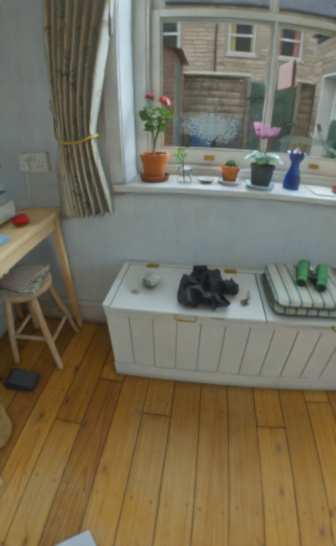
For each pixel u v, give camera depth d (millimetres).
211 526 739
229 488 850
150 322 1069
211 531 725
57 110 879
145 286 1142
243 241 1209
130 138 1121
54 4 668
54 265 1420
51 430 1020
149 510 786
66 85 832
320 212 1086
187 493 838
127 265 1288
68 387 1208
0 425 910
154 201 1157
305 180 1205
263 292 1114
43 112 990
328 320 962
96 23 728
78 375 1270
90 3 687
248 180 1145
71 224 1268
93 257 1359
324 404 1127
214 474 896
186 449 981
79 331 1529
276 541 679
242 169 1222
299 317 980
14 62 878
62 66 802
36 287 1108
